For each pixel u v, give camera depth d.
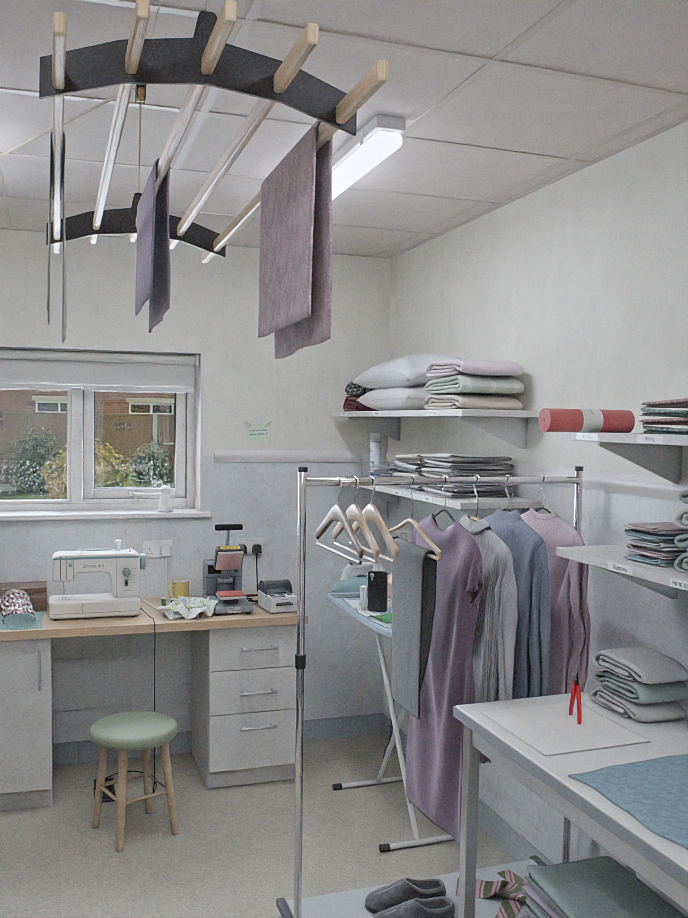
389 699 3.672
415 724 2.839
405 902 2.640
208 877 3.130
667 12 1.782
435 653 2.697
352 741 4.527
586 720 2.255
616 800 1.762
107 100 2.288
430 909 2.621
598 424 2.304
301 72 1.248
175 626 3.728
